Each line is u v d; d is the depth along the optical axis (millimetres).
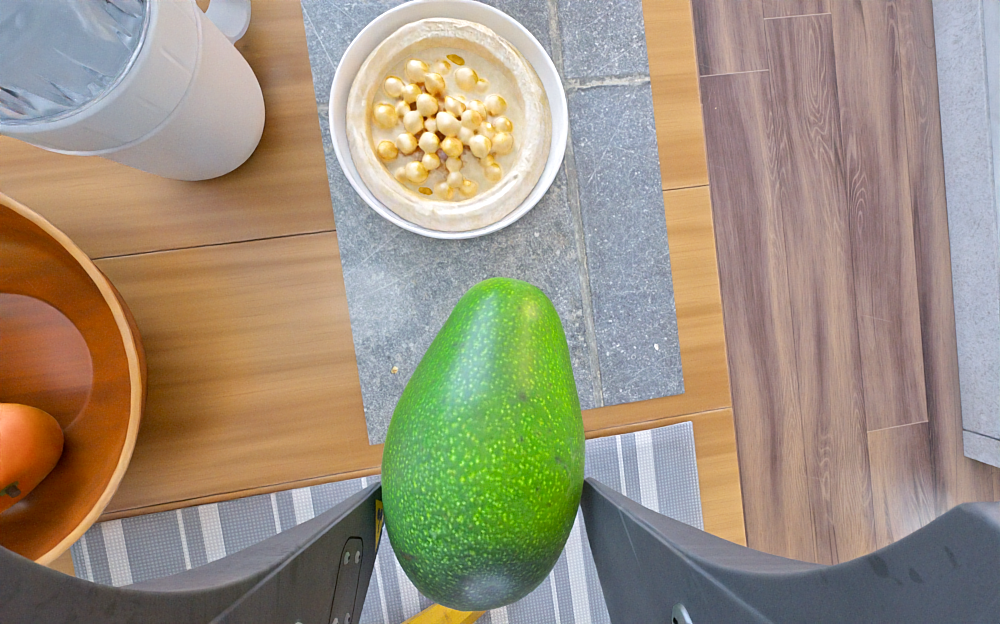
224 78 216
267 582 65
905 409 1177
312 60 282
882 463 1178
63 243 218
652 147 307
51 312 267
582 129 302
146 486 285
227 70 218
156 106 178
